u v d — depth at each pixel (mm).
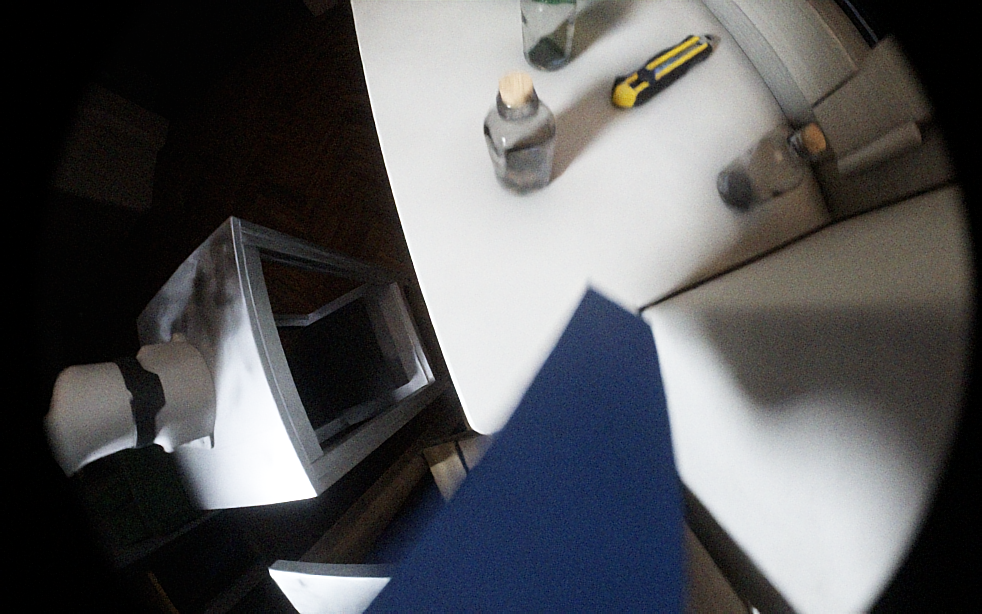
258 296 364
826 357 58
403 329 926
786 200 203
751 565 106
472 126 227
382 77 236
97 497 411
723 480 139
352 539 301
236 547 1058
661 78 198
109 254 1209
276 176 1156
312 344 846
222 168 1202
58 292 938
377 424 535
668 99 214
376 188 1106
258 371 327
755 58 200
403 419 637
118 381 190
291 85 1176
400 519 1066
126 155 1018
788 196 202
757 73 206
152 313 357
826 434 59
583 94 220
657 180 214
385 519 383
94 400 147
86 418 130
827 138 156
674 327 167
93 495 413
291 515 1112
